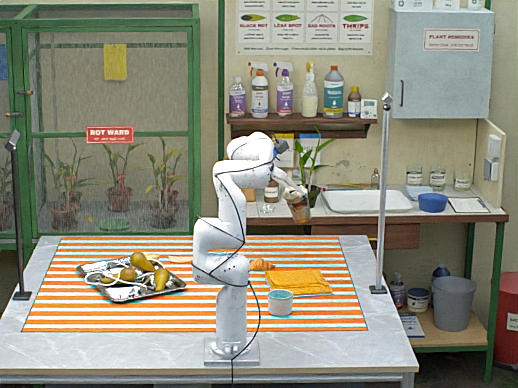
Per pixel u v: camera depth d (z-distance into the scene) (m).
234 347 3.168
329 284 3.765
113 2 4.681
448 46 4.617
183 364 3.162
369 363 3.187
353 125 4.894
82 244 4.172
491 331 4.770
